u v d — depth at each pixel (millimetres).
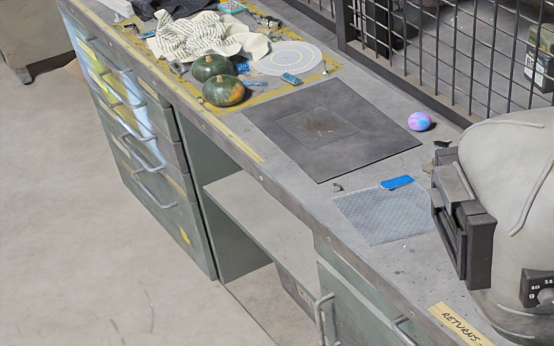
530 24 1743
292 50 1750
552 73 1530
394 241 1315
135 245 2627
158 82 1720
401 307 1259
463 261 1042
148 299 2456
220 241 2226
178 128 1980
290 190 1426
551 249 966
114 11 1938
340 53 1718
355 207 1379
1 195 2866
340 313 1593
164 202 2349
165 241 2629
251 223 1961
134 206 2764
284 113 1583
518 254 988
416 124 1492
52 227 2724
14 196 2856
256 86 1666
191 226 2227
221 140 1571
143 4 1896
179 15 1894
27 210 2797
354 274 1438
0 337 2404
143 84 1933
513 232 968
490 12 1792
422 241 1310
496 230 989
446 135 1499
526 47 1682
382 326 1449
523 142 1008
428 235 1319
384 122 1535
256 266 2359
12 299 2507
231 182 2077
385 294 1284
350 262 1338
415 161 1454
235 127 1572
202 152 2010
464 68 1648
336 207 1384
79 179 2894
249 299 2289
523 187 969
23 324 2431
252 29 1829
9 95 3316
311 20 1824
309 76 1676
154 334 2358
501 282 1041
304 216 1407
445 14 1803
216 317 2382
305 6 1813
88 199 2811
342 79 1658
